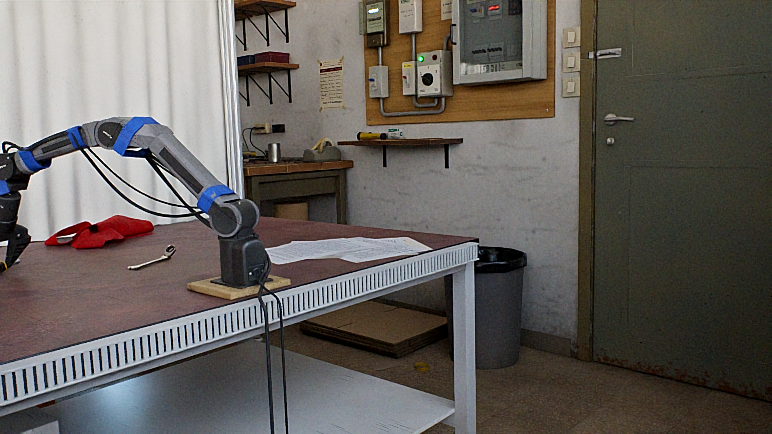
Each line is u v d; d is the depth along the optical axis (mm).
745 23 2178
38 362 843
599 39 2536
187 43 2202
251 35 4108
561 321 2792
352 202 3629
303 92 3816
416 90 3133
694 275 2387
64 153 1278
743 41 2189
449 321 2741
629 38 2452
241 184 2341
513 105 2815
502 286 2602
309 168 3331
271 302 1141
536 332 2880
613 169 2556
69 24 1900
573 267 2723
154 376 2063
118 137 1196
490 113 2902
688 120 2340
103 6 1980
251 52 4129
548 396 2378
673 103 2370
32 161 1279
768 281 2219
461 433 1750
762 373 2264
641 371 2570
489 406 2307
